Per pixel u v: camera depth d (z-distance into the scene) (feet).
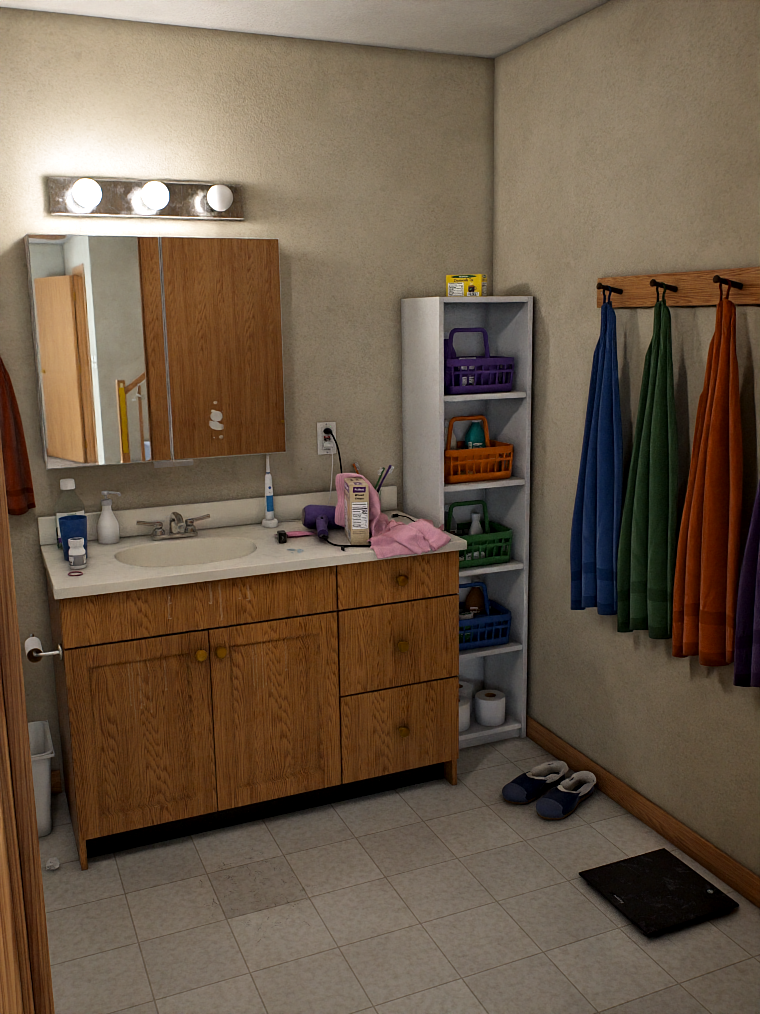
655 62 8.537
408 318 10.925
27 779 1.897
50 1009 2.000
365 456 11.239
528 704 11.637
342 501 10.163
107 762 8.838
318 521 10.103
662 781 9.373
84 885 8.736
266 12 9.234
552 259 10.304
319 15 9.349
